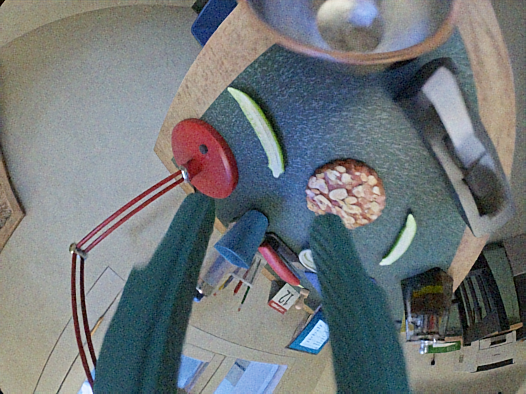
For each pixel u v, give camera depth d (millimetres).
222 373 361
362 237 219
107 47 210
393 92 91
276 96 149
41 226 117
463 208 69
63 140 169
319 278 53
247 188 275
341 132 143
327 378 807
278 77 133
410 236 156
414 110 61
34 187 106
